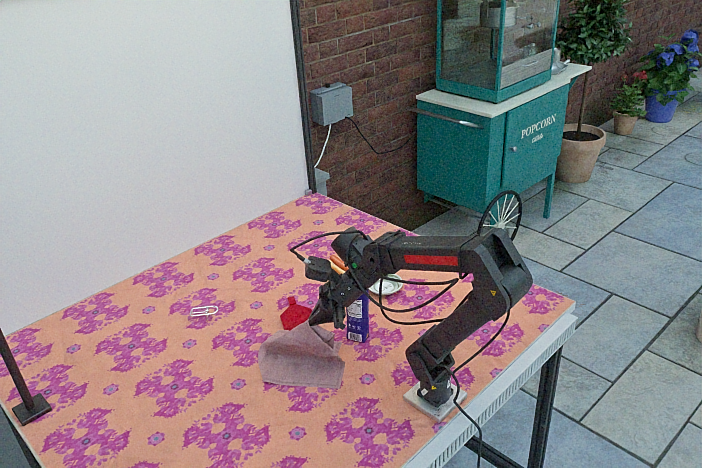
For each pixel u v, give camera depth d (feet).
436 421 3.791
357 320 4.394
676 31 17.286
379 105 9.808
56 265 4.919
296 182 6.553
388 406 3.932
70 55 4.463
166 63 5.025
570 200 12.274
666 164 13.489
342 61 8.916
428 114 9.356
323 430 3.790
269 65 5.783
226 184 5.884
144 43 4.834
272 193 6.355
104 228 5.115
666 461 6.790
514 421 7.406
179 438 3.799
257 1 5.455
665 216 11.504
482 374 4.136
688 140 14.583
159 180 5.341
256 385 4.167
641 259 10.297
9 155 4.390
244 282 5.272
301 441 3.724
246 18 5.431
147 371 4.353
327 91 8.693
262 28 5.588
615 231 11.155
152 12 4.798
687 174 12.999
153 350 4.551
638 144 14.540
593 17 11.530
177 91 5.181
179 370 4.343
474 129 9.421
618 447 7.008
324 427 3.810
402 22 9.505
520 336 4.453
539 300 4.814
